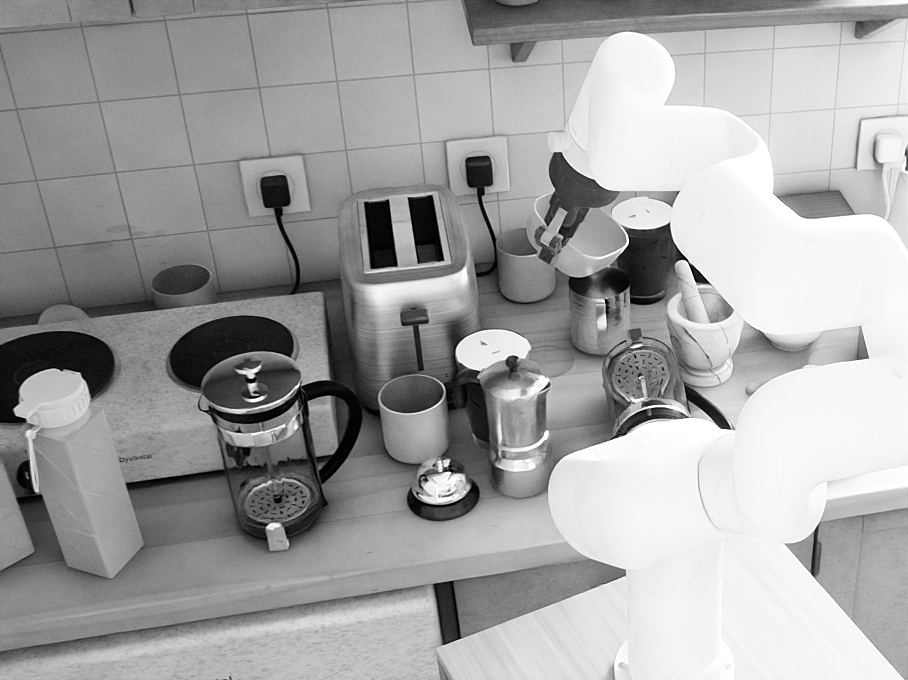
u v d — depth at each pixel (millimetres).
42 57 1671
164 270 1831
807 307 1041
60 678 1477
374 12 1774
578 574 1684
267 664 1557
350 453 1689
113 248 1848
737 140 1243
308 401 1642
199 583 1499
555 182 1359
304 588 1522
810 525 1076
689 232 1103
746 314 1047
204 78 1753
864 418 1019
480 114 1905
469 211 1987
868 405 1022
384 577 1548
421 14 1796
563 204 1370
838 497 1694
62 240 1818
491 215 2002
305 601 1533
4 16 1356
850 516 1719
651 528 1134
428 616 1589
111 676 1497
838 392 1016
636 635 1395
